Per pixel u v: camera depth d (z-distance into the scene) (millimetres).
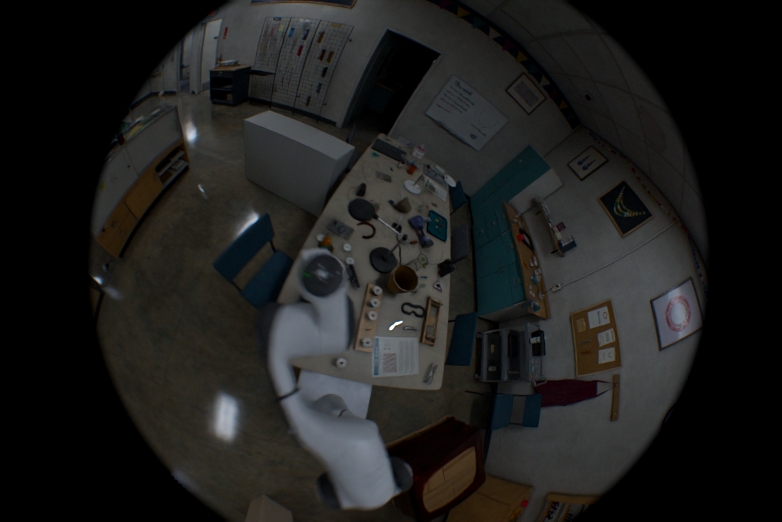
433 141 2802
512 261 2039
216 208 1229
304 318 250
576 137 1663
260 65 1371
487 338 2074
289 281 780
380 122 3650
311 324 249
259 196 1547
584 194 1565
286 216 1637
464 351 1064
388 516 598
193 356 693
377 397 1336
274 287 951
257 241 790
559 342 1429
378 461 166
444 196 1803
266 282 934
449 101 2103
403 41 2088
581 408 792
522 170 2355
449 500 606
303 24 889
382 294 1001
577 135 1638
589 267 1369
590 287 1296
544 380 1354
